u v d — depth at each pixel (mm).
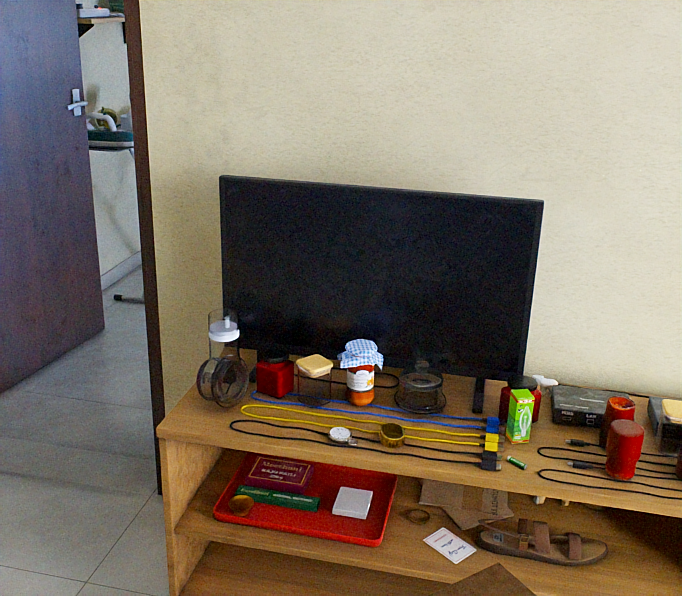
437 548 1712
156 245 2027
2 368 2837
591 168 1714
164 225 2001
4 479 2370
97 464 2457
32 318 2952
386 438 1584
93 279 3279
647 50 1608
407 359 1809
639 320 1808
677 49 1595
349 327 1814
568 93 1671
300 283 1803
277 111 1830
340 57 1754
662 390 1854
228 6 1770
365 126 1795
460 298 1728
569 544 1678
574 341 1861
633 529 1792
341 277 1775
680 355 1815
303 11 1737
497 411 1746
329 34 1741
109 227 3867
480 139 1747
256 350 2009
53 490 2325
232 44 1799
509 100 1704
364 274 1759
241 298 1852
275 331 1862
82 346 3256
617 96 1652
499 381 1883
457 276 1711
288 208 1746
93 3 3514
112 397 2859
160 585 1968
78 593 1935
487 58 1684
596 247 1772
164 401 2196
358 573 1917
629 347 1836
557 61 1654
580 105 1674
